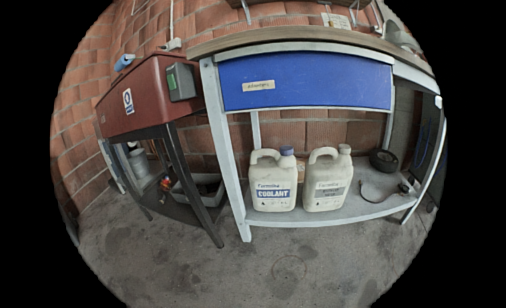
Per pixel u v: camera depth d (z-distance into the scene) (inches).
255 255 22.14
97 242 16.59
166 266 18.52
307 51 9.95
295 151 38.91
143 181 37.41
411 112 21.16
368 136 30.88
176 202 28.41
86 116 32.66
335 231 22.94
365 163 28.97
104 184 43.64
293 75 11.33
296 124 35.60
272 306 11.44
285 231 26.57
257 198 21.30
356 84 9.87
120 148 27.44
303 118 34.53
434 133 10.90
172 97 12.88
